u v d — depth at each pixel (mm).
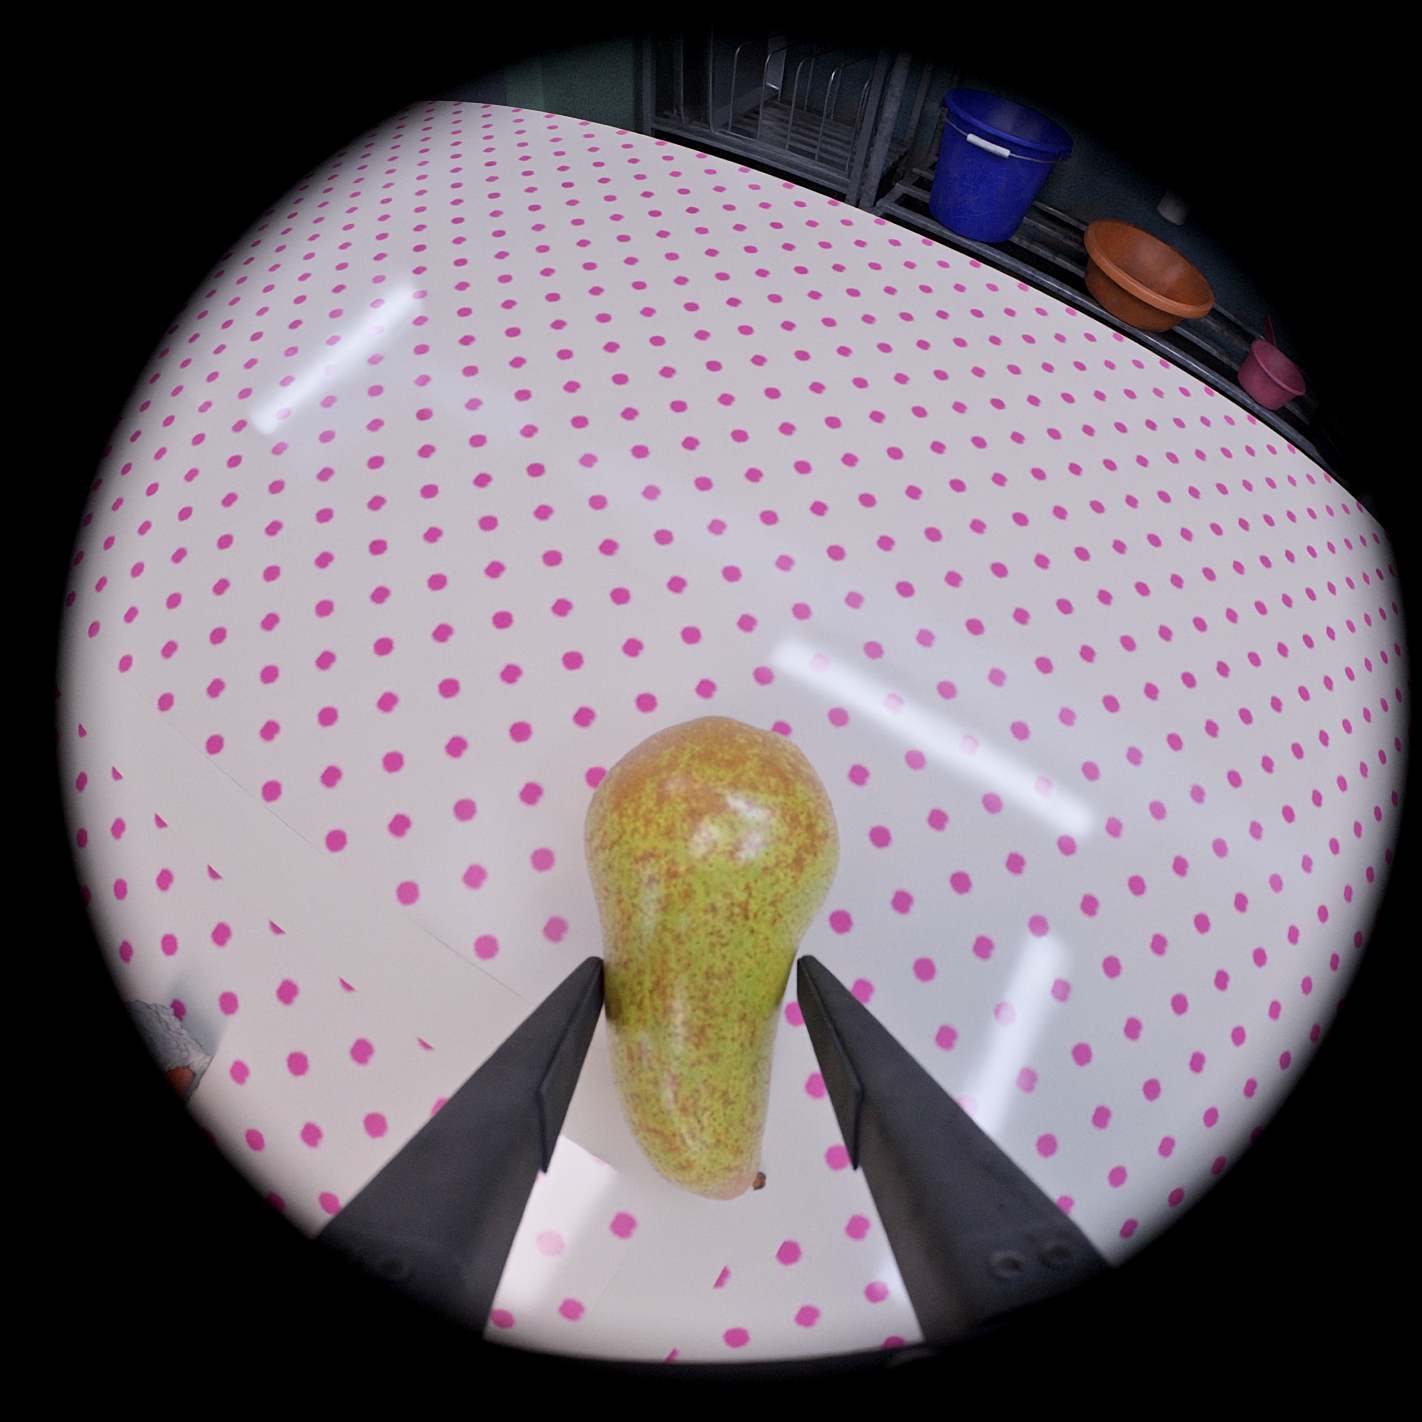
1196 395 314
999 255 1238
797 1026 187
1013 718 231
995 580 252
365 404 258
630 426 264
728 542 247
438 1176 70
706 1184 137
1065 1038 191
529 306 288
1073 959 201
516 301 288
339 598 224
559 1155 168
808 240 326
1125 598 256
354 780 201
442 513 241
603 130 360
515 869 196
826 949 196
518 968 186
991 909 205
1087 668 241
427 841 197
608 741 214
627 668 224
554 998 132
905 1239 71
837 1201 170
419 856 195
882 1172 83
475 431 257
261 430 250
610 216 320
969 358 301
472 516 241
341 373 264
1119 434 293
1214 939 207
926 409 284
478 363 271
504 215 315
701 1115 132
